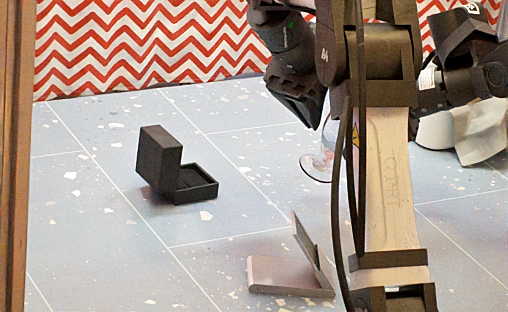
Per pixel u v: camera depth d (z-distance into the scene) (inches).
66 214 69.88
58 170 73.87
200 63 85.38
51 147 76.10
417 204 75.01
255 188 74.57
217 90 85.20
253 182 75.15
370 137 52.84
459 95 68.63
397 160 52.92
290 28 64.55
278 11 64.20
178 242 68.69
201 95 84.30
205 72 85.76
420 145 81.54
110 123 79.53
